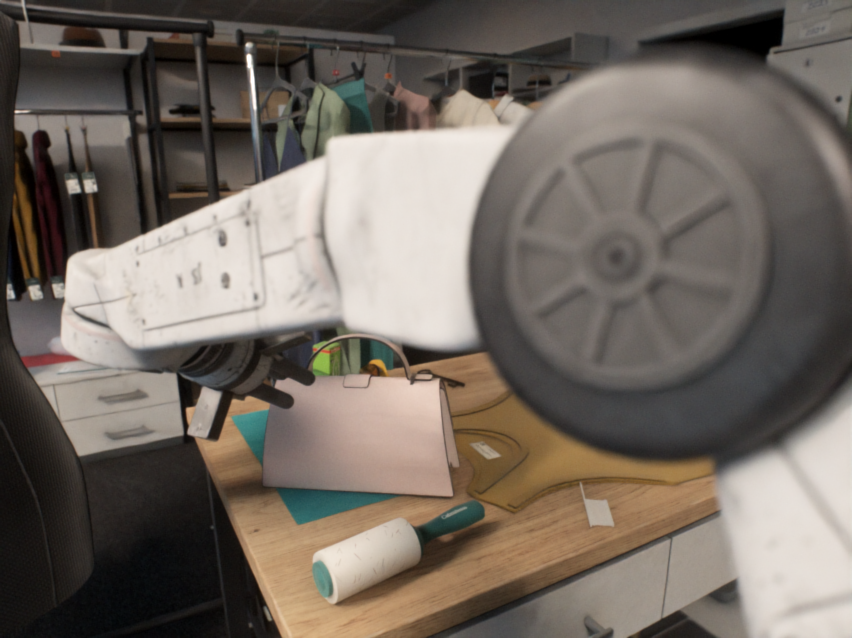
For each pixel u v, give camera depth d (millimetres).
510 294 164
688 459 141
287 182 264
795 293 122
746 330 129
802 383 123
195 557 2126
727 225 129
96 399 2735
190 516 2386
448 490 795
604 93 148
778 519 137
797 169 121
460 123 1572
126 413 2811
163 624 1527
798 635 134
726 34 5891
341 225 229
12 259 2437
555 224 156
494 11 4905
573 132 154
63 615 1833
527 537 717
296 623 584
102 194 3003
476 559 678
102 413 2760
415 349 4565
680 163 135
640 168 140
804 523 133
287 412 815
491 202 171
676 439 140
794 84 124
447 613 608
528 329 161
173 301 335
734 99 128
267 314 280
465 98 1576
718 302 131
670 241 137
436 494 799
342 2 5597
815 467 131
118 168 3013
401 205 216
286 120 1604
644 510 768
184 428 3216
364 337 800
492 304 172
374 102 1477
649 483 830
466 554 687
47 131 2830
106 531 2280
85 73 2855
